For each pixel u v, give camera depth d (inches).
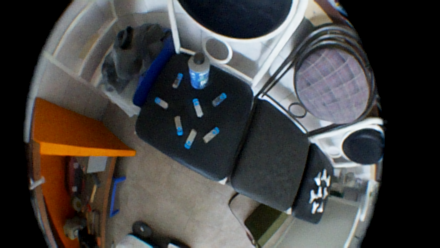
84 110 23.92
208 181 34.31
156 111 15.92
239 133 15.97
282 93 21.09
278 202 15.36
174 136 15.66
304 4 2.62
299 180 15.70
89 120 25.24
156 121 15.80
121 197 33.06
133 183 33.70
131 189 33.49
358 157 6.04
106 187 22.66
